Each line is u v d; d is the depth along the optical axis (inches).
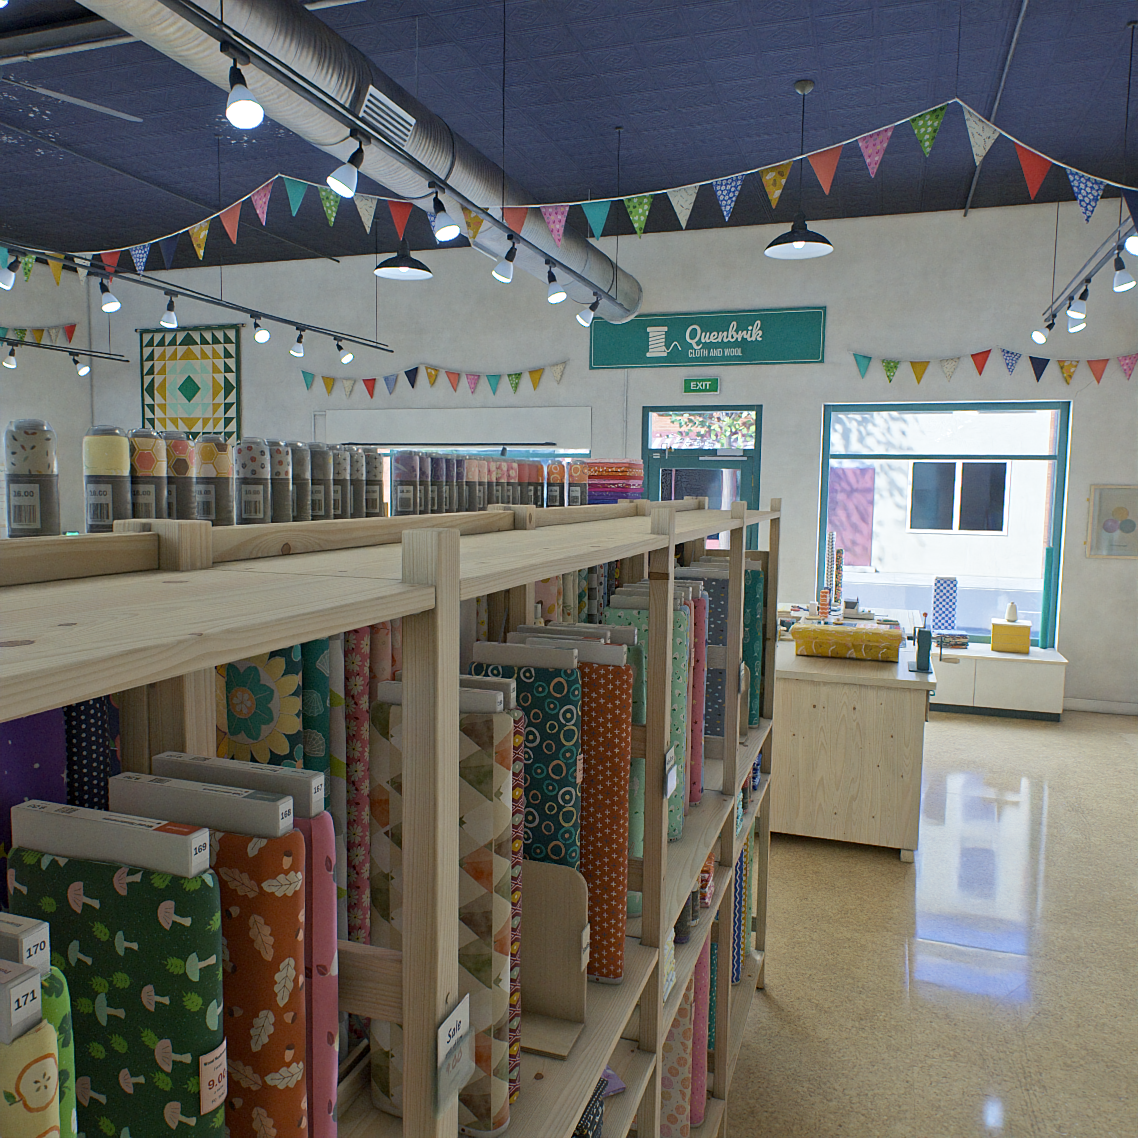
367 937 53.74
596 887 60.39
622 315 321.07
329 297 388.98
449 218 147.38
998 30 187.76
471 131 245.88
